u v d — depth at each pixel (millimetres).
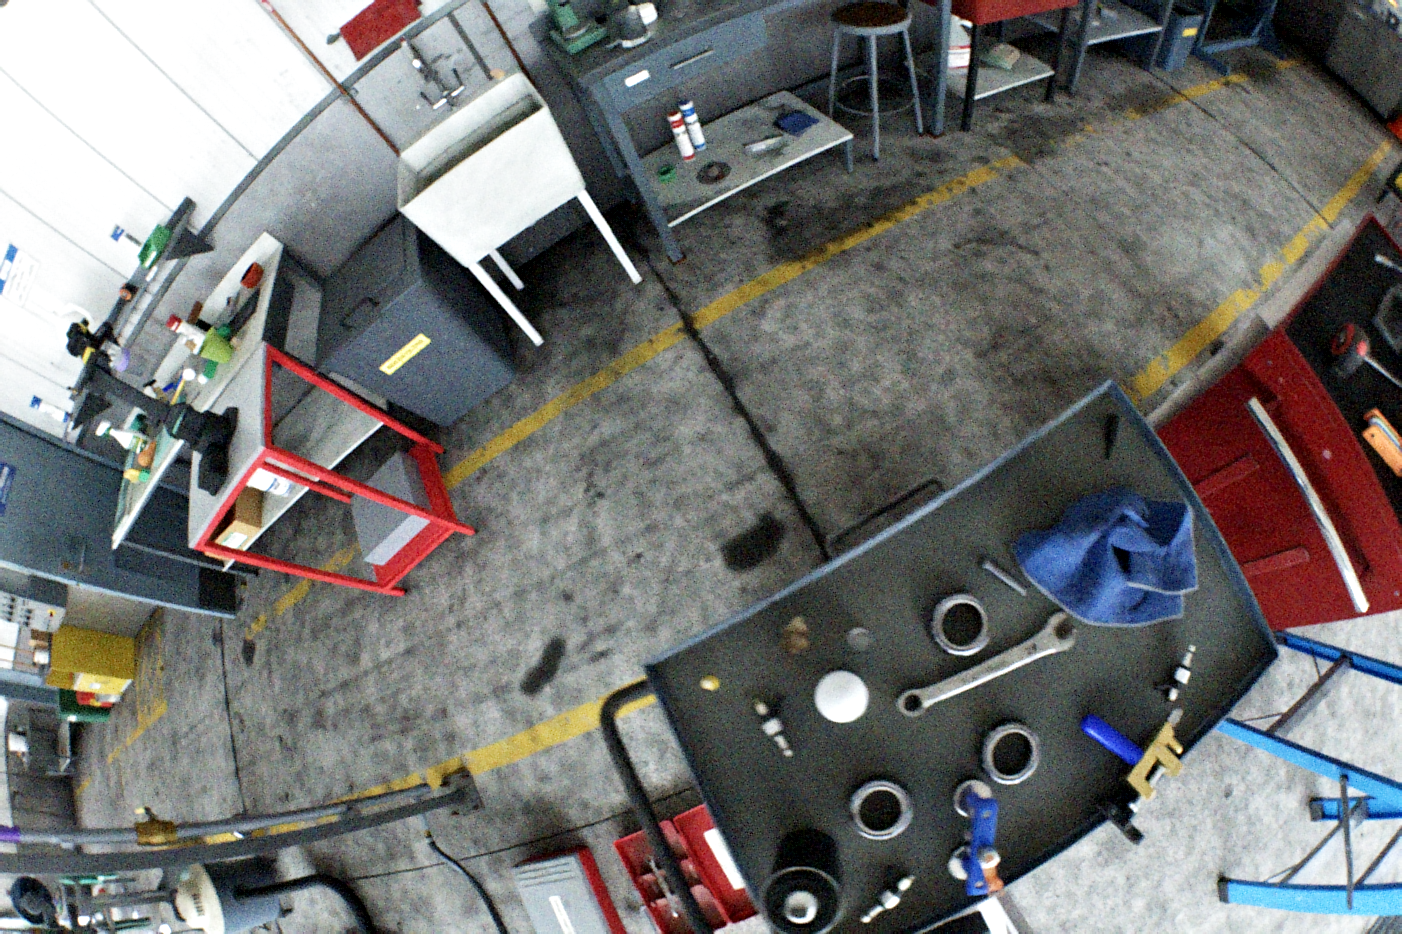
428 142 1426
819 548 1407
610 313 1941
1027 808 407
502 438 1890
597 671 1471
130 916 1788
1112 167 1504
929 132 1813
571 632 1539
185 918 959
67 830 300
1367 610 279
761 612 575
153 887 1782
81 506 1362
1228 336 1154
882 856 438
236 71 887
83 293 1002
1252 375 427
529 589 1634
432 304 1466
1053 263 1461
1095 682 429
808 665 539
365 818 1030
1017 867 385
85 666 2085
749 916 1062
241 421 1019
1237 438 495
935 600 520
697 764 534
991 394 1394
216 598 2054
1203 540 425
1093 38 1405
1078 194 1515
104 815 2314
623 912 1179
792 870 368
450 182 1223
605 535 1618
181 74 761
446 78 1339
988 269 1531
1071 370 1331
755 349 1688
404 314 1433
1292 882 403
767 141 1723
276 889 1306
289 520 2214
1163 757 343
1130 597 439
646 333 1850
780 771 506
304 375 1289
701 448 1622
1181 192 1364
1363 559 285
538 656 1543
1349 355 276
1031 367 1378
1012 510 524
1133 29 1368
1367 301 296
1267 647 345
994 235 1567
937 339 1506
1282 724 574
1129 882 789
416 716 1598
